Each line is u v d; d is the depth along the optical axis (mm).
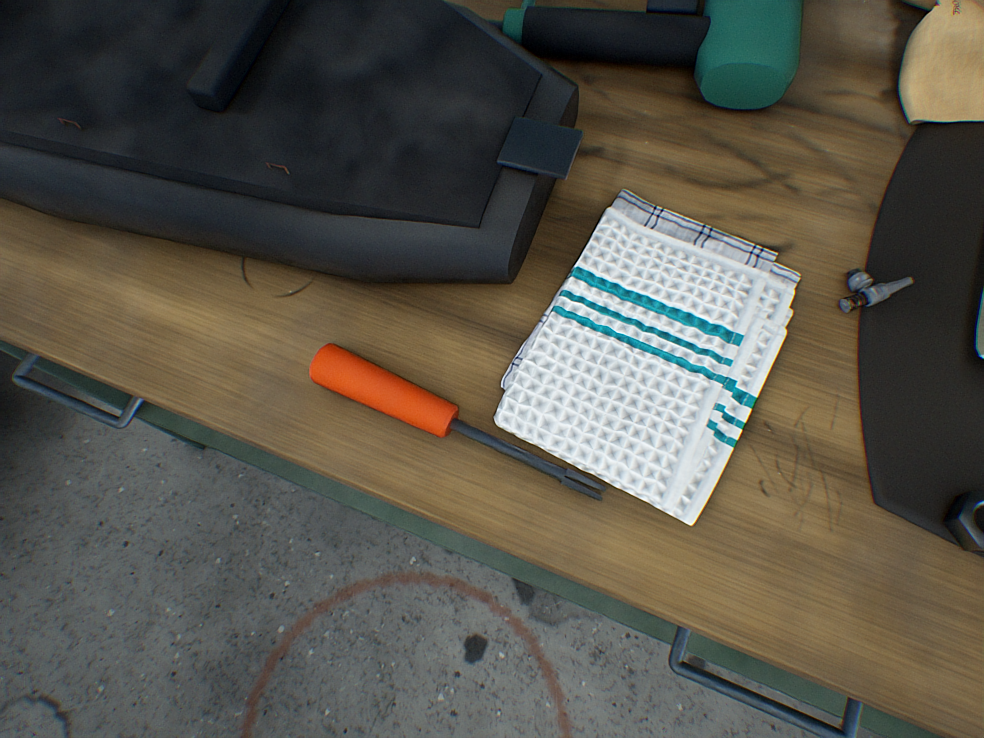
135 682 1211
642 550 388
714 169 474
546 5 543
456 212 409
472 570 1227
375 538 1263
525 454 404
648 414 402
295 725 1162
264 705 1178
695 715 1112
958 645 356
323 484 1061
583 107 504
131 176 427
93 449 1380
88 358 466
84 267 494
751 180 468
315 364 420
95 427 1397
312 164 404
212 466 1344
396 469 418
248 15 423
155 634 1238
